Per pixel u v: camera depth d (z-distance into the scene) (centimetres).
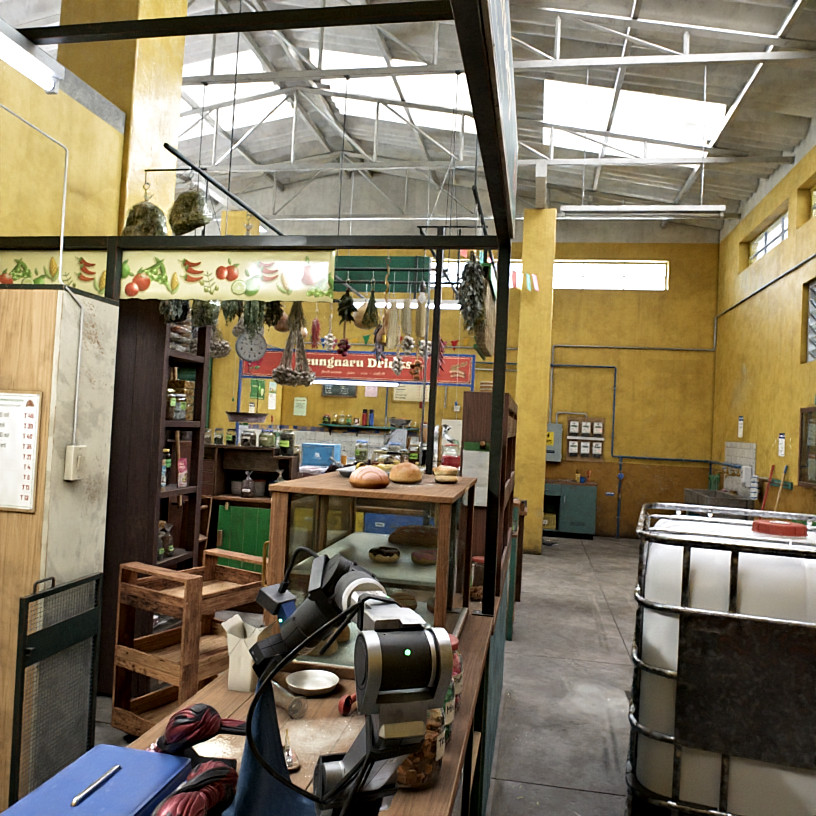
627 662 463.6
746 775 218.9
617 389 1035.8
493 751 314.3
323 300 248.2
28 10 659.4
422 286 448.8
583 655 474.1
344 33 695.5
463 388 1076.9
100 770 101.2
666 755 227.7
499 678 346.8
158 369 365.4
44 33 166.5
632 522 1024.8
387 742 71.4
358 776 71.4
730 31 535.3
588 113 746.3
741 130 712.3
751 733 215.8
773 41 529.7
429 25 668.6
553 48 648.9
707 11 547.4
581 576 737.2
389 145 1004.5
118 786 97.2
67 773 99.8
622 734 350.8
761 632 216.2
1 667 228.9
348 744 131.7
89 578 244.7
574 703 388.6
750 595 221.0
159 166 404.3
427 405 1086.0
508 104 161.8
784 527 262.4
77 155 338.6
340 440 1107.6
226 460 555.1
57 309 230.0
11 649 228.4
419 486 185.3
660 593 232.3
